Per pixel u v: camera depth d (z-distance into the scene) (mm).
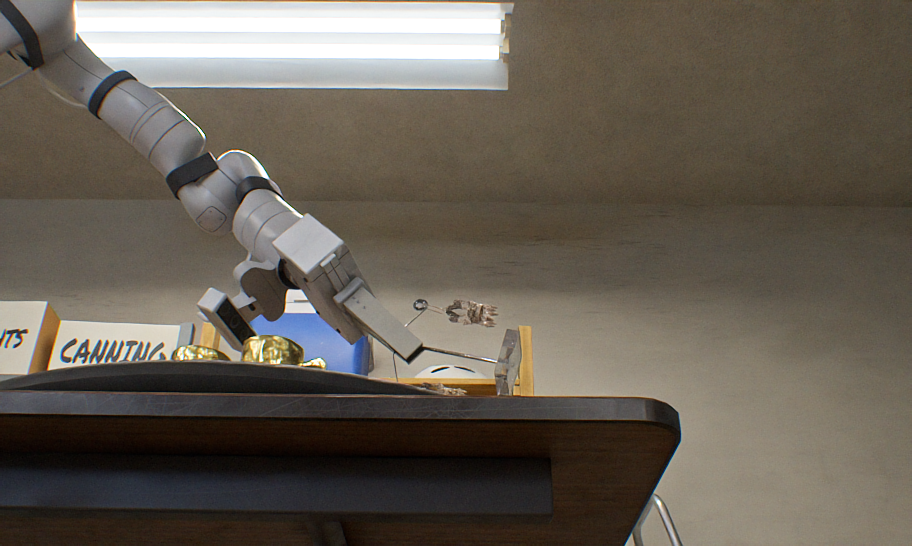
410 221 3444
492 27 2355
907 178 3359
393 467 613
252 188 1070
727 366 3128
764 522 2836
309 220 971
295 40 2455
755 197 3460
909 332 3204
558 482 658
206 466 612
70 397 572
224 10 2357
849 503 2870
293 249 953
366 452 613
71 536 776
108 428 584
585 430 581
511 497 602
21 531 766
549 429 580
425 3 2275
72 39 1139
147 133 1096
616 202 3491
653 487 664
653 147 3227
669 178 3369
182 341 2673
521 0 2687
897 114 3076
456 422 572
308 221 971
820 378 3105
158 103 1107
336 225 3432
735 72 2922
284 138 3197
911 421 3022
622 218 3460
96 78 1129
